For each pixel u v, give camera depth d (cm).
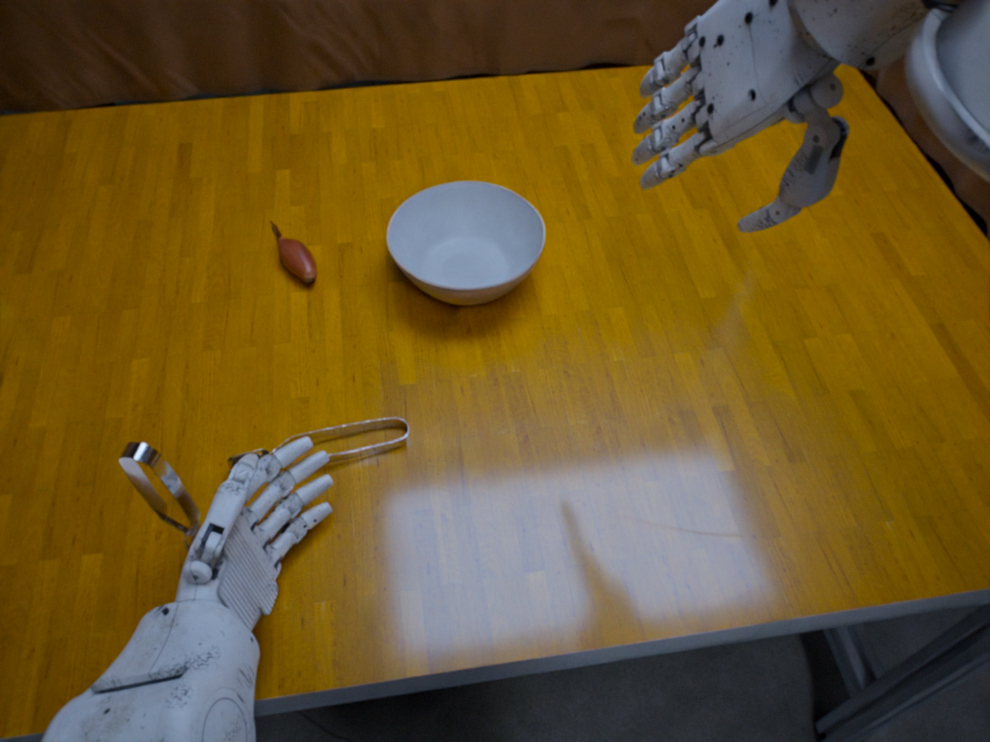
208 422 72.5
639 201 91.6
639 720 133.7
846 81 106.9
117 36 95.2
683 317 80.9
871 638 142.6
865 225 89.6
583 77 106.7
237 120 100.0
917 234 88.9
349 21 98.7
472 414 73.4
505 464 70.2
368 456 70.5
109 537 65.5
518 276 75.6
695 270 85.0
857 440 72.2
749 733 132.6
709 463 70.5
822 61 38.4
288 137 98.0
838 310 81.8
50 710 57.3
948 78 29.4
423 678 59.8
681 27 105.3
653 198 92.0
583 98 103.7
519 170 94.7
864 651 119.1
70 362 76.5
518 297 82.3
